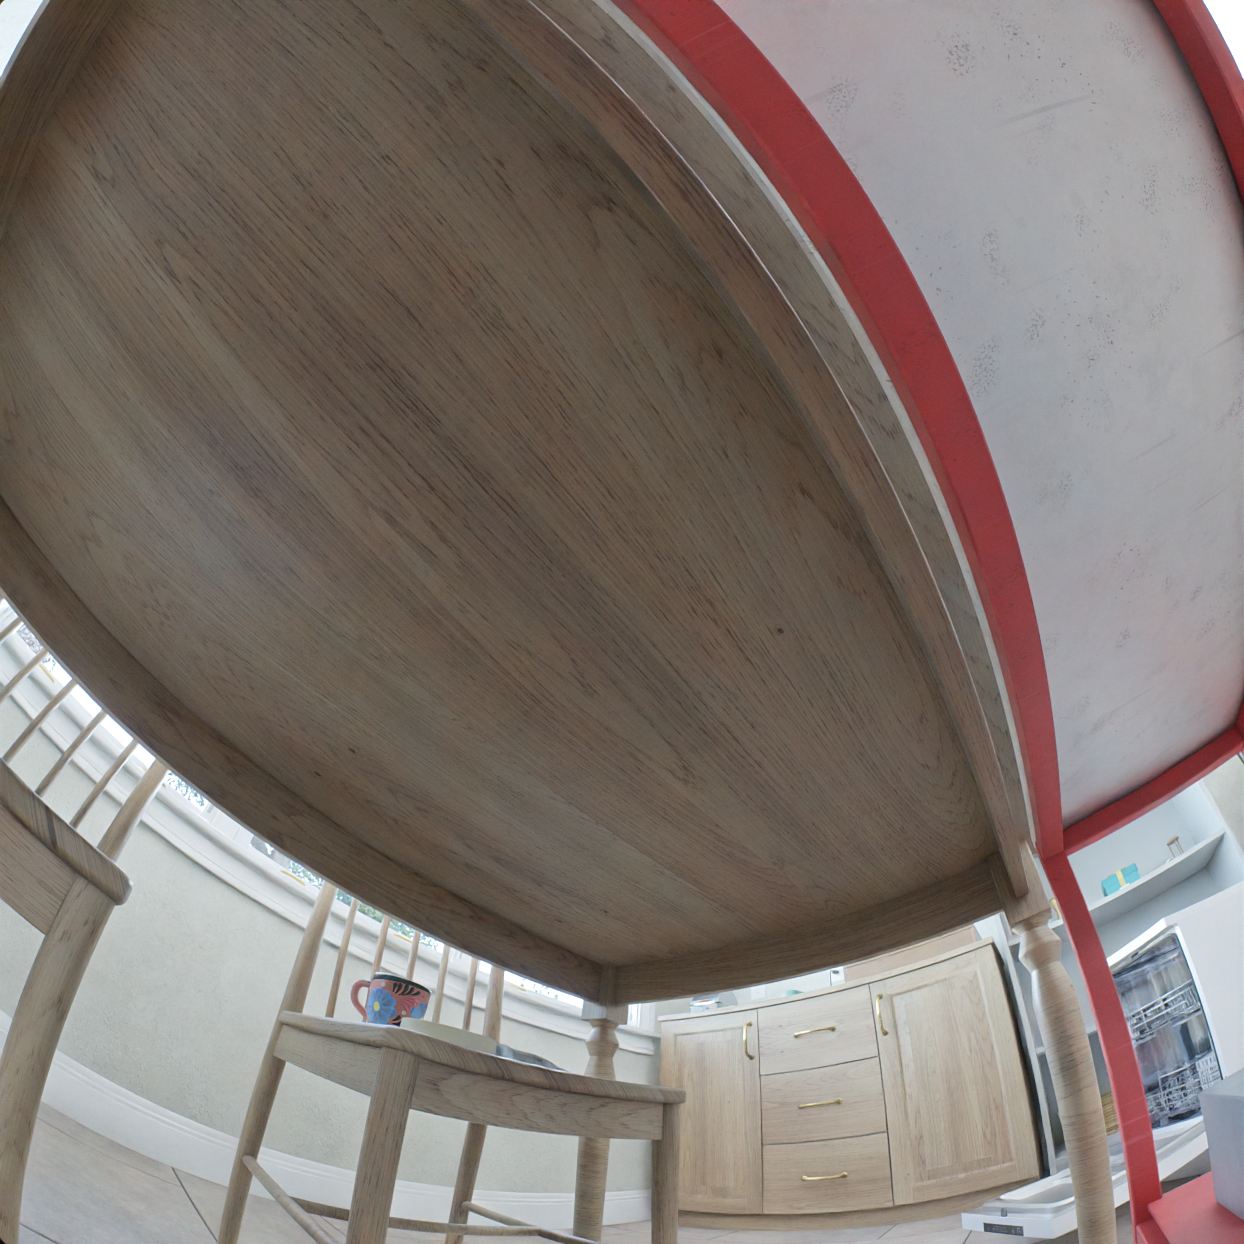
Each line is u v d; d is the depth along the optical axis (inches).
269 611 16.06
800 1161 39.92
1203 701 12.56
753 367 11.25
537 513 13.71
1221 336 6.09
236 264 9.18
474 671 17.18
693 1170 44.76
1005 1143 29.16
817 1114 44.05
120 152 5.96
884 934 25.87
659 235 9.54
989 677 16.56
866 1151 37.14
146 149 6.26
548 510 13.65
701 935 30.35
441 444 12.57
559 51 5.11
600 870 25.08
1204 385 6.86
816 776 19.85
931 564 14.07
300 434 12.28
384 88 6.97
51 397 10.38
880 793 20.56
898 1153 35.00
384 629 16.29
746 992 78.69
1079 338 7.03
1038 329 7.11
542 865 25.13
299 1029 17.90
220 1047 25.06
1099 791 15.42
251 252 9.06
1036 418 8.12
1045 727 11.72
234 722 20.19
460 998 47.36
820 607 15.13
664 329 10.83
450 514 13.77
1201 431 7.49
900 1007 49.42
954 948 51.45
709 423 12.13
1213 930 22.11
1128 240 5.61
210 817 37.96
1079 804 15.86
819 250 6.71
